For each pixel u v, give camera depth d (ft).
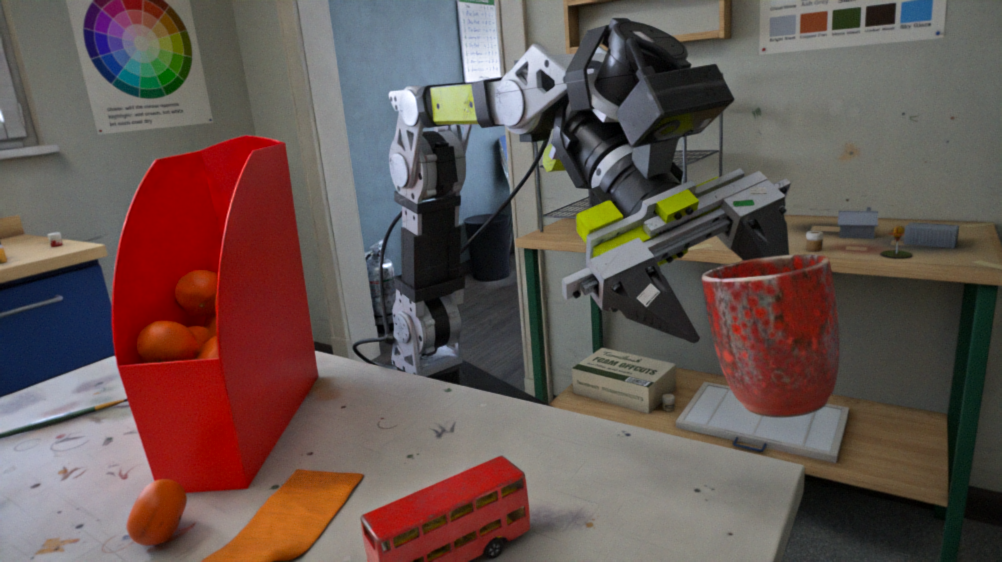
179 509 1.683
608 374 6.139
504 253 14.037
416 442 2.113
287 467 2.029
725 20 5.460
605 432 2.074
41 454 2.234
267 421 2.113
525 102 1.837
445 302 2.857
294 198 9.748
